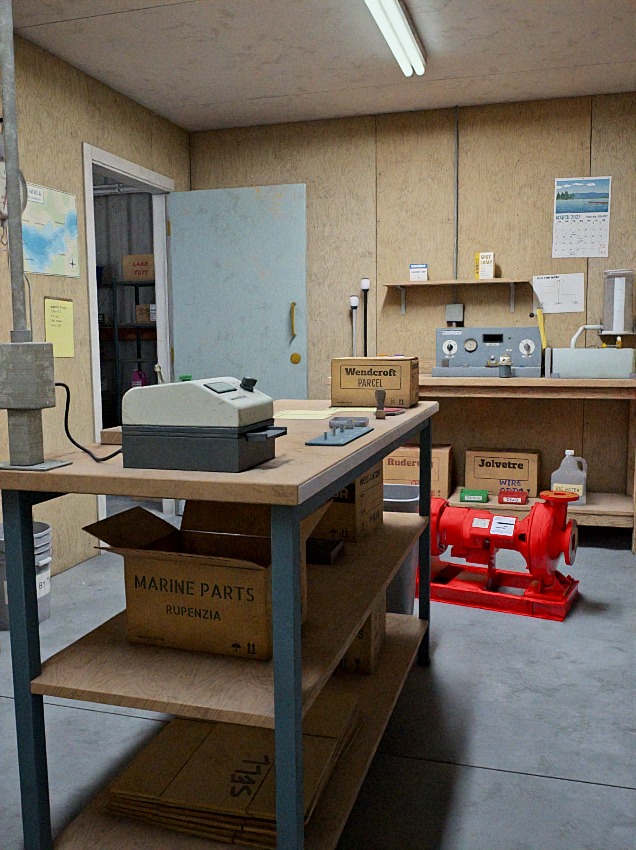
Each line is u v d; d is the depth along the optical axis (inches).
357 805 71.27
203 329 182.57
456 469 181.37
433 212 176.11
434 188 175.43
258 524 63.96
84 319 149.46
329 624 62.20
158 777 60.87
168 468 48.90
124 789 59.24
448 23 125.90
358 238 181.73
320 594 69.56
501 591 131.48
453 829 67.57
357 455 57.16
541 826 67.81
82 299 148.64
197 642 56.66
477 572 134.13
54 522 141.75
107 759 79.48
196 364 184.09
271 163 185.66
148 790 59.10
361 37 131.58
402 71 148.63
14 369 48.72
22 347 48.36
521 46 136.06
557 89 159.92
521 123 168.51
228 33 129.27
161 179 176.64
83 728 85.93
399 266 179.74
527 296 172.35
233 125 185.22
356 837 66.63
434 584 127.77
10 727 86.18
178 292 183.20
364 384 92.41
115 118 158.15
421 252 177.92
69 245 143.84
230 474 47.06
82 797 72.79
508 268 172.82
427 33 130.03
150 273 340.58
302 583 61.57
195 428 48.04
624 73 150.19
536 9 120.57
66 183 142.67
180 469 48.66
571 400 172.21
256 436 48.33
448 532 128.39
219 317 181.14
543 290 171.09
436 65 145.45
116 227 371.40
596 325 164.73
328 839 56.82
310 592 70.14
